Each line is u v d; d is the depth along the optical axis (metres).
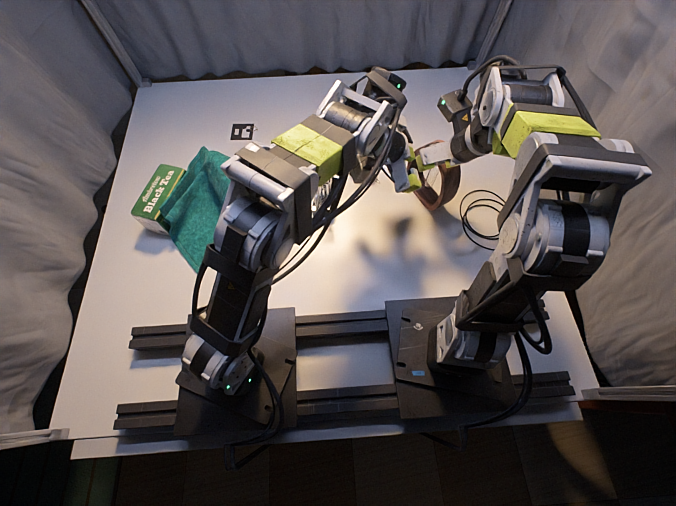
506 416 0.477
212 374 0.415
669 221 0.486
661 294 0.492
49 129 0.641
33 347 0.562
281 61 0.936
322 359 0.620
